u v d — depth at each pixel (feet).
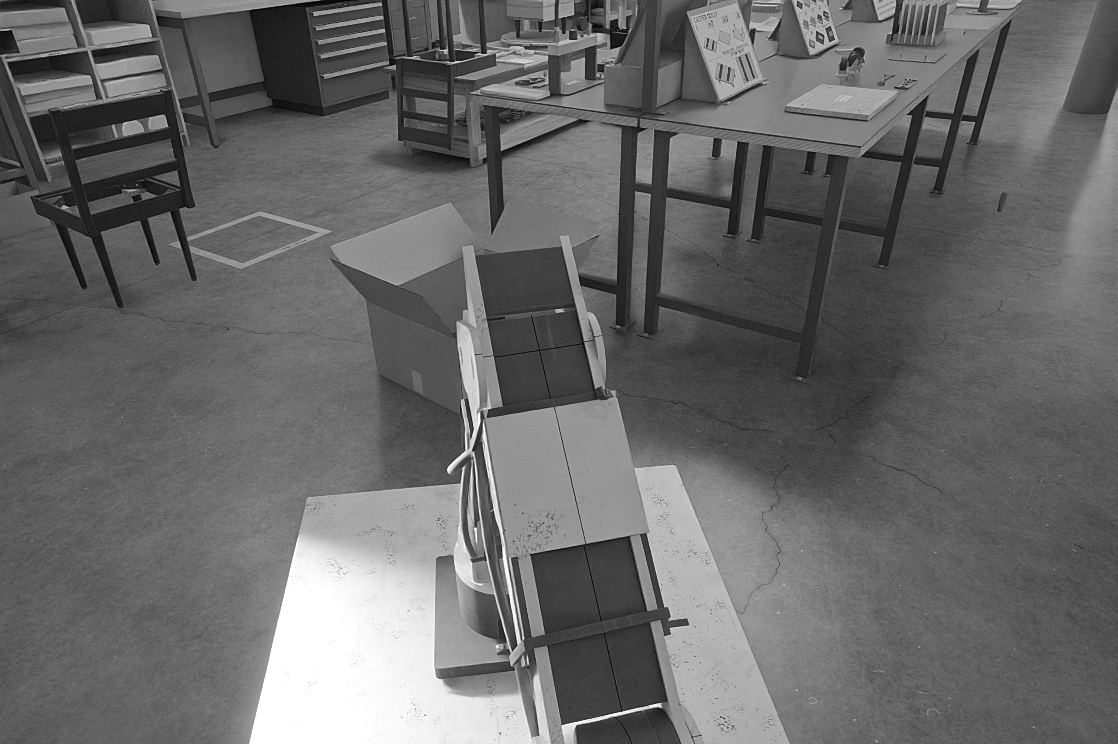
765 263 12.205
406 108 17.078
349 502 3.045
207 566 6.836
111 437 8.497
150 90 17.334
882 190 15.042
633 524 1.225
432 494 3.078
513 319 1.352
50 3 16.029
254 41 20.948
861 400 8.897
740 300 11.116
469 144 16.551
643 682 1.146
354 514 2.985
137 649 6.101
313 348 10.106
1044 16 33.514
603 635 1.165
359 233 13.543
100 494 7.688
